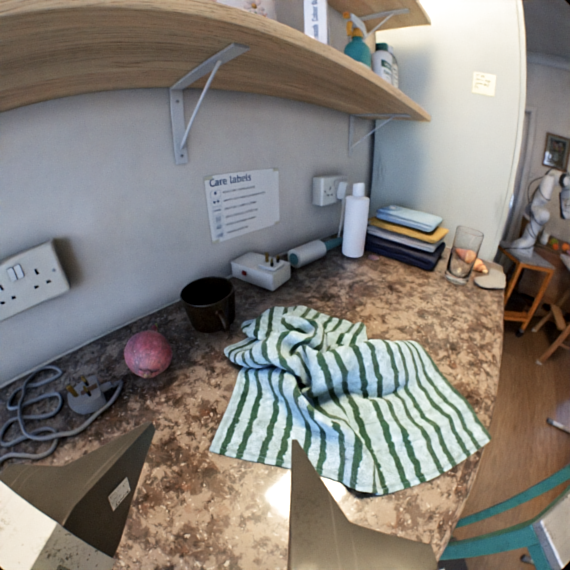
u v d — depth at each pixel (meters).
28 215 0.243
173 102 0.337
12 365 0.265
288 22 0.398
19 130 0.185
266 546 0.145
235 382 0.324
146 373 0.287
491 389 0.270
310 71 0.303
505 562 0.326
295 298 0.506
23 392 0.245
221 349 0.381
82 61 0.143
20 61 0.087
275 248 0.676
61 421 0.231
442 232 0.615
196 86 0.343
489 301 0.466
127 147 0.323
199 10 0.126
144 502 0.170
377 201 0.930
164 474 0.202
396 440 0.226
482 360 0.322
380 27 0.523
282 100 0.498
